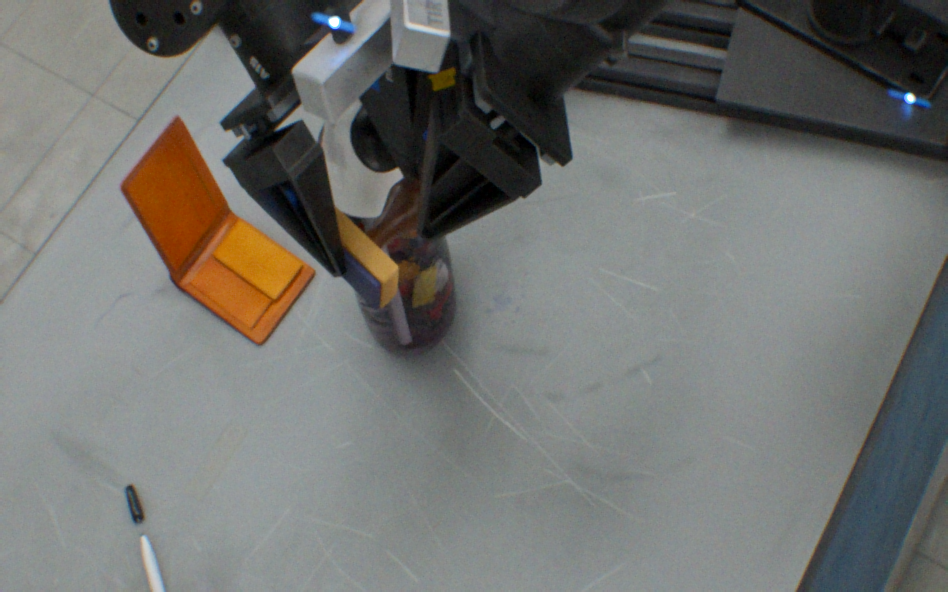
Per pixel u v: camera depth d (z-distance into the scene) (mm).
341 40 732
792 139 1116
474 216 793
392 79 825
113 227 1185
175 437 1067
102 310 1141
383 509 1007
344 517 1009
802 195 1086
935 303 1047
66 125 2578
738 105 1098
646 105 1157
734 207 1091
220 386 1084
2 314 1157
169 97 1252
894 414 1193
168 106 1247
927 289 1025
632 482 986
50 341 1134
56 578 1020
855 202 1075
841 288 1038
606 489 987
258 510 1023
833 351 1012
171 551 1017
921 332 1029
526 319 1070
